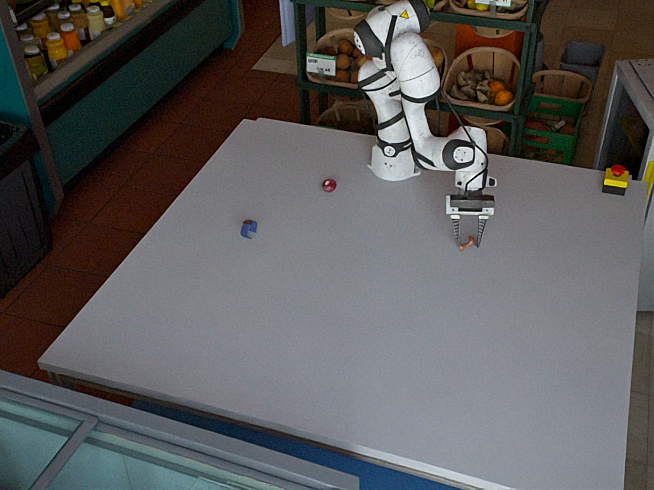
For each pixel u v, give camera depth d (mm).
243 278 2382
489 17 3255
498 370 2080
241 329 2217
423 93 2237
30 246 3502
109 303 2315
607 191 2659
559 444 1902
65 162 3772
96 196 3975
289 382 2065
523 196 2664
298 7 3540
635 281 2331
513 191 2688
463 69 3684
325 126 3804
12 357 3154
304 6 3601
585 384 2039
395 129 2647
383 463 1935
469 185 2381
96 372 2112
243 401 2021
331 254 2457
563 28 5330
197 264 2437
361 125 3974
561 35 5251
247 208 2653
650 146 2786
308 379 2071
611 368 2079
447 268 2393
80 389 3016
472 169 2374
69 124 3744
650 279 3150
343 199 2678
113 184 4054
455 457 1878
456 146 2309
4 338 3235
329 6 3469
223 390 2051
